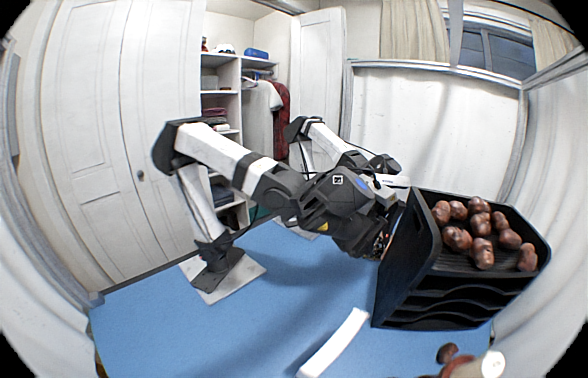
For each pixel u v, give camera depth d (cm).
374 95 82.1
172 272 46.7
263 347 28.6
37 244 13.8
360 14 78.1
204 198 39.5
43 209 30.1
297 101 116.3
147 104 58.9
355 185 23.8
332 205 25.8
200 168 88.3
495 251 20.5
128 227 67.3
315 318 36.4
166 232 83.3
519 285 15.1
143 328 26.4
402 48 68.8
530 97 26.1
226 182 174.6
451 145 65.1
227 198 148.3
